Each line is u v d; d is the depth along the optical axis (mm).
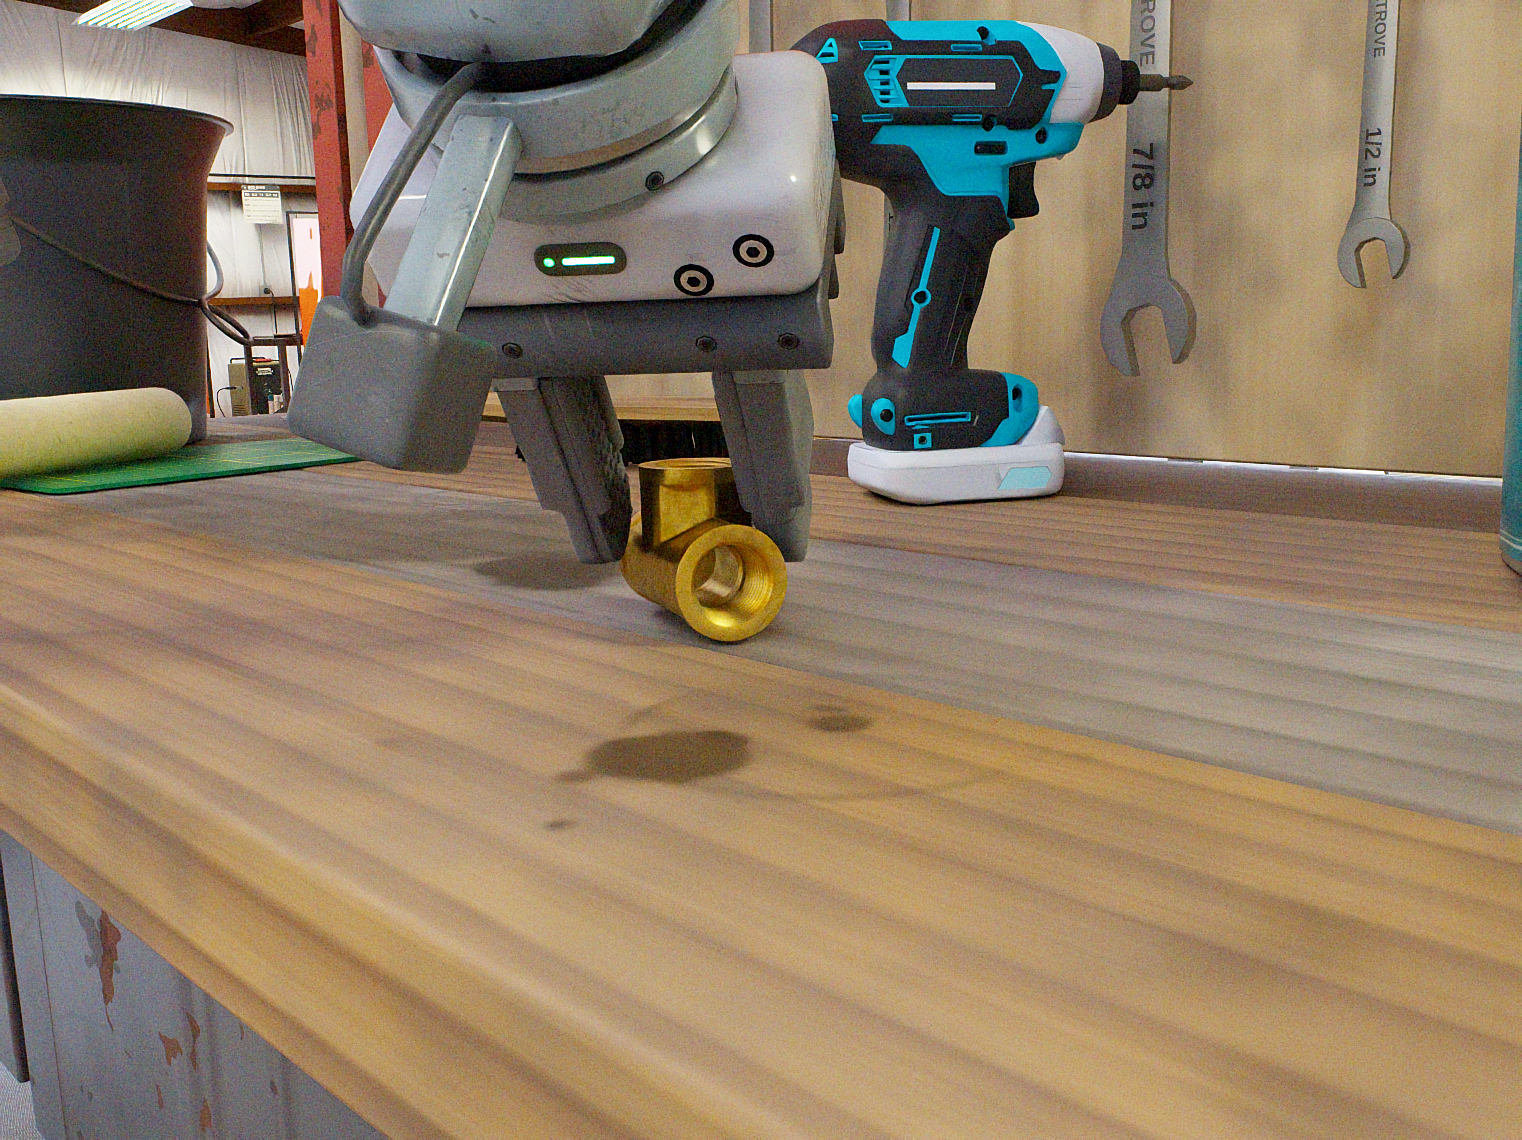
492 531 591
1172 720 302
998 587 447
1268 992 183
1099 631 385
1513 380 431
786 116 298
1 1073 1594
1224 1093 160
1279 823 240
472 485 758
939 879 222
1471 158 624
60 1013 468
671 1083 169
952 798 258
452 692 342
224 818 263
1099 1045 171
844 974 192
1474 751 276
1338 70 660
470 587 477
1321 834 235
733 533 377
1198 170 718
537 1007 189
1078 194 770
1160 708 311
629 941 204
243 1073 353
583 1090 183
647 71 266
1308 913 206
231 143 13675
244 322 13934
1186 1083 163
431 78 280
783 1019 180
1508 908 205
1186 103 718
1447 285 638
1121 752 281
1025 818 247
